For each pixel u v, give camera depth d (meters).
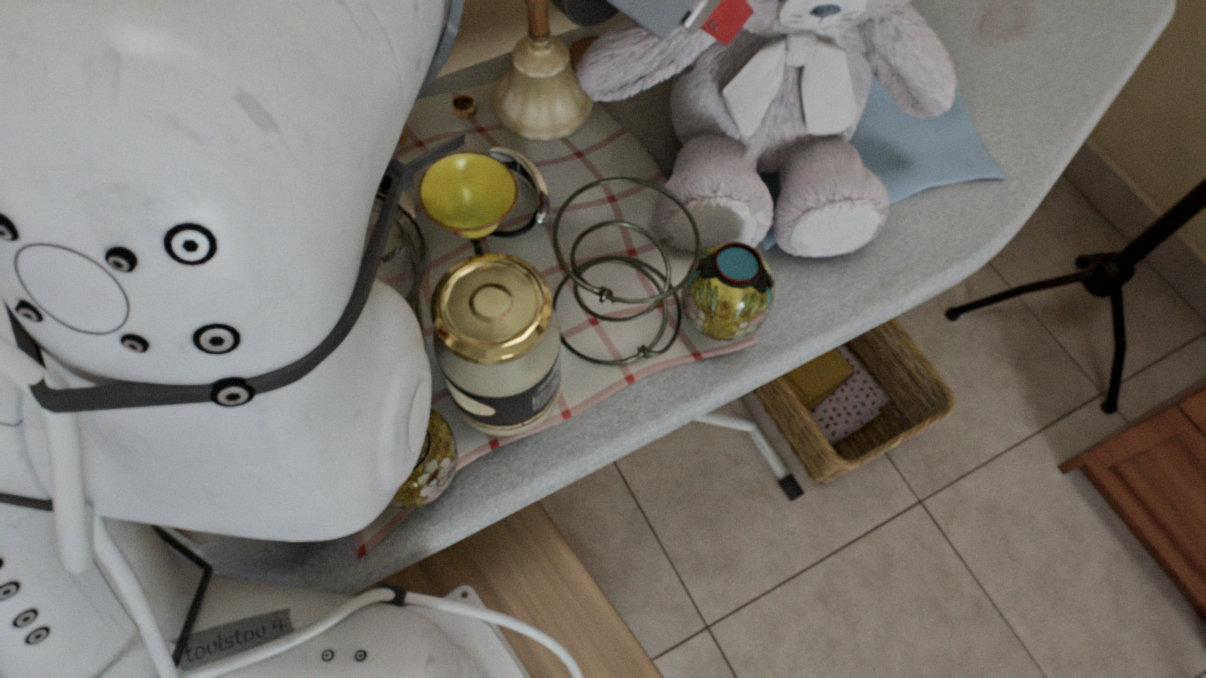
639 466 1.411
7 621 0.276
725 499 1.391
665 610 1.304
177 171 0.128
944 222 0.617
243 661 0.322
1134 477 1.273
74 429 0.156
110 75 0.123
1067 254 1.648
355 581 0.485
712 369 0.554
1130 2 0.736
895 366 1.415
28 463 0.197
